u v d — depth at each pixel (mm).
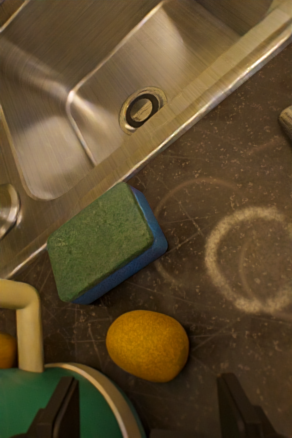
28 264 356
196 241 272
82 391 226
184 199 291
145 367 214
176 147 314
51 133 568
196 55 570
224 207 270
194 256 268
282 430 202
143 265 282
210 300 250
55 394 139
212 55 552
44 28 618
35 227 369
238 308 238
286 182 253
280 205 249
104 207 294
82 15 627
